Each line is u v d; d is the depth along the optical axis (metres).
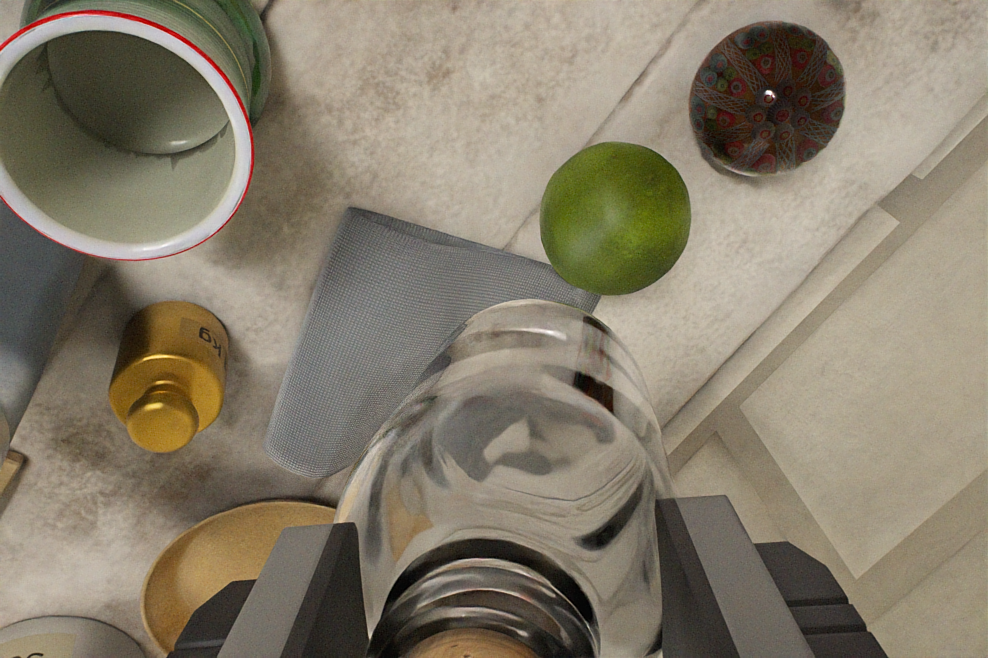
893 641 0.410
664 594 0.094
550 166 0.470
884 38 0.467
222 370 0.452
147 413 0.414
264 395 0.510
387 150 0.450
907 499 0.436
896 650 0.408
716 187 0.493
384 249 0.456
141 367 0.428
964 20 0.471
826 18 0.457
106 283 0.461
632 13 0.438
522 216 0.481
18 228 0.405
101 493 0.523
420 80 0.436
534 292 0.500
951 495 0.422
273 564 0.087
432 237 0.476
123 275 0.459
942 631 0.396
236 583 0.092
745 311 0.538
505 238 0.486
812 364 0.518
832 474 0.475
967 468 0.420
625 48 0.446
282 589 0.082
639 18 0.440
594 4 0.433
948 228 0.486
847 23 0.460
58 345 0.487
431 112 0.445
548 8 0.430
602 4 0.433
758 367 0.554
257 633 0.076
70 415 0.494
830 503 0.468
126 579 0.558
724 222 0.505
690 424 0.576
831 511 0.466
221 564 0.560
